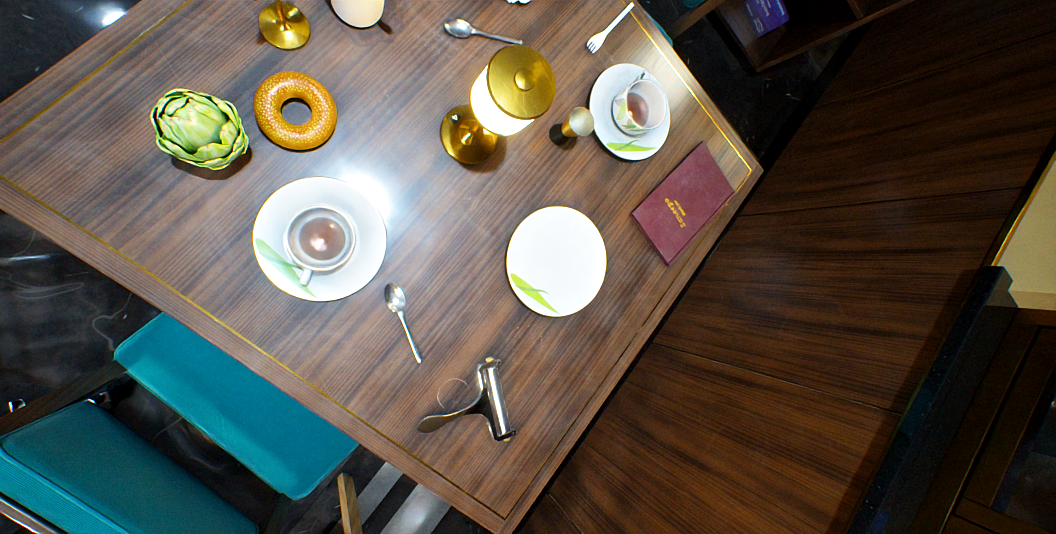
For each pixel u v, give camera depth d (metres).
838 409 0.997
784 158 1.827
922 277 1.065
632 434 1.401
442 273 0.705
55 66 0.529
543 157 0.763
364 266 0.648
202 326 0.588
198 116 0.472
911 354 0.966
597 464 1.423
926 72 1.564
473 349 0.727
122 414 1.158
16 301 1.080
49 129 0.528
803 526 0.894
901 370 0.959
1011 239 1.000
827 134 1.725
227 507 0.750
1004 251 0.991
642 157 0.817
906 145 1.391
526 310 0.759
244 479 1.263
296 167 0.624
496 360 0.727
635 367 1.616
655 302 0.858
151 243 0.565
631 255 0.835
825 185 1.533
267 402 0.856
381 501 1.404
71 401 0.658
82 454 0.574
